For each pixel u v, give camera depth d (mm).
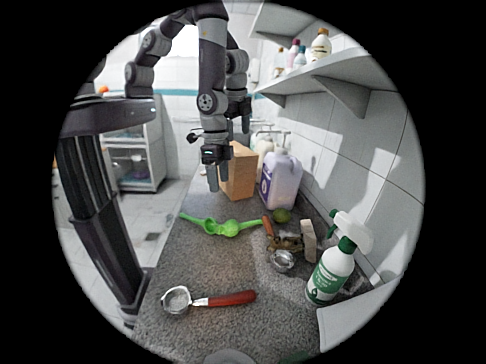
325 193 586
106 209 662
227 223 539
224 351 211
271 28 760
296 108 852
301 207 720
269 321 332
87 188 548
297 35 799
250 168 728
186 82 2260
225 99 392
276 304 368
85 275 1155
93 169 577
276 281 425
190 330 303
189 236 549
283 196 684
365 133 403
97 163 604
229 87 448
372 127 378
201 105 375
